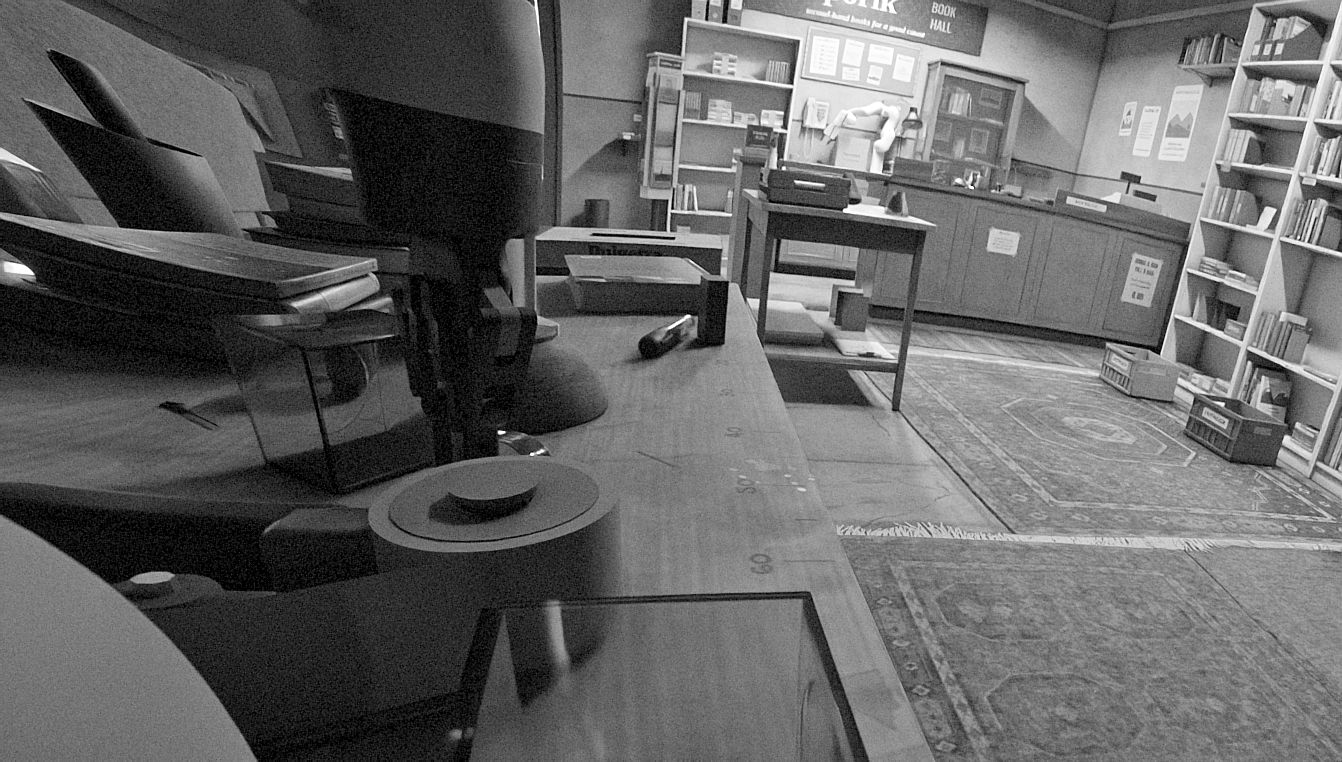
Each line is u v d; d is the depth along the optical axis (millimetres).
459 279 273
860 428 2933
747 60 5174
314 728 209
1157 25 5394
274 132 4290
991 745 1519
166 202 642
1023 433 3309
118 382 389
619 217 5527
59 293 422
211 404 393
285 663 191
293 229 589
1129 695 1776
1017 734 1566
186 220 653
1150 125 5658
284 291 458
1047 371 4534
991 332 5322
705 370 619
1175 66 5271
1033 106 6251
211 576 225
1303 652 2165
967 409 3447
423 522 229
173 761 97
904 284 4882
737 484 436
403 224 252
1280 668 2047
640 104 5072
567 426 460
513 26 243
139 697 95
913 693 1600
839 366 3007
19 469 291
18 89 2812
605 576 270
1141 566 2393
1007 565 2189
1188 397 4673
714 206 5785
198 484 314
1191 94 5151
